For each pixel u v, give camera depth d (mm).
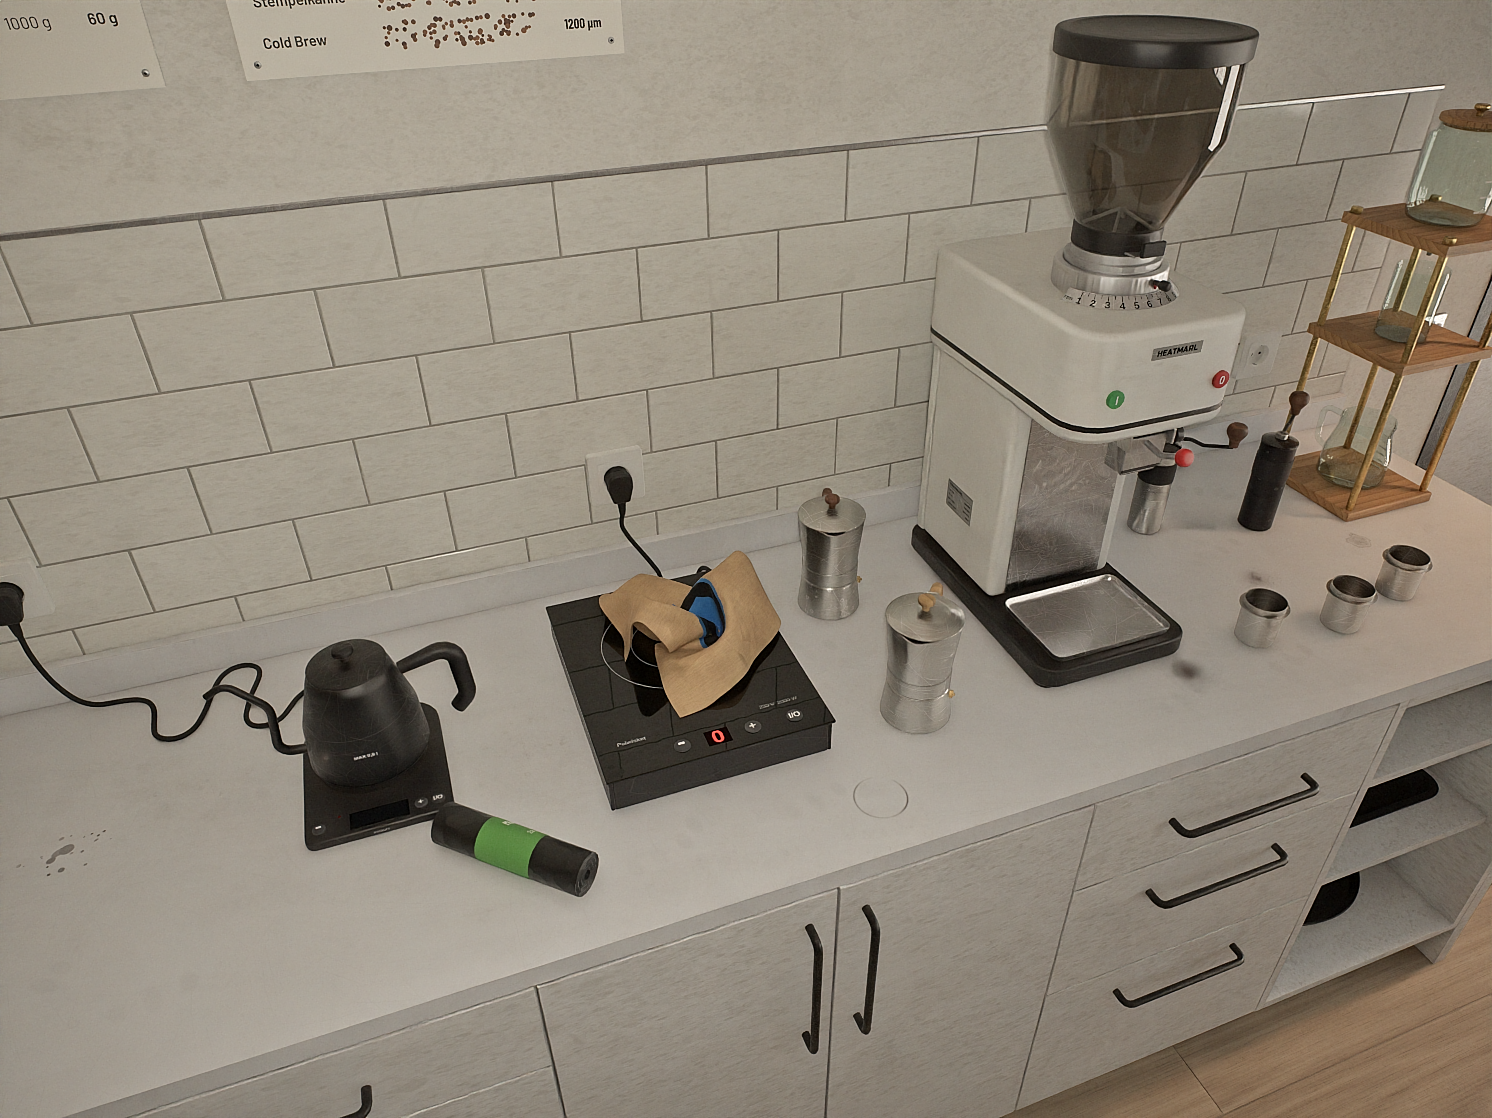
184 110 1105
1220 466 1893
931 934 1301
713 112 1303
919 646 1235
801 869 1158
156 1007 1026
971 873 1258
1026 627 1431
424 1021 1050
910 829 1203
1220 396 1245
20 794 1263
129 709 1387
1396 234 1537
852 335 1552
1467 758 1859
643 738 1240
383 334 1306
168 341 1222
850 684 1412
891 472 1721
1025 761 1290
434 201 1243
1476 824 1845
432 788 1243
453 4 1134
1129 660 1409
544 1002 1097
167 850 1189
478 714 1372
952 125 1427
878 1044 1407
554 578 1572
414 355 1336
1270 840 1496
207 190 1153
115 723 1365
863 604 1561
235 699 1401
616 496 1511
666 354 1460
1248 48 1047
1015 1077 1625
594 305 1384
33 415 1213
